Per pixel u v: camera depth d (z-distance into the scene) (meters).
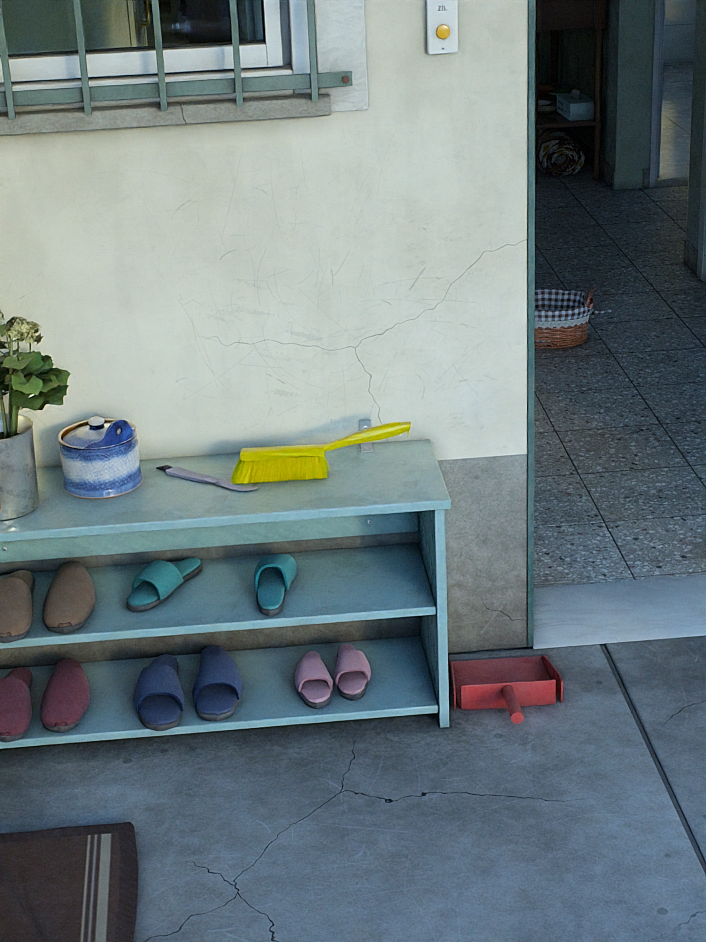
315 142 3.052
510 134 3.076
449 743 3.195
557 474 4.347
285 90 3.010
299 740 3.228
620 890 2.764
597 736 3.195
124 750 3.222
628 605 3.662
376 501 3.041
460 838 2.915
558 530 4.038
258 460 3.132
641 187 7.071
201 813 3.019
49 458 3.260
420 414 3.287
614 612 3.636
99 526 2.998
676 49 9.685
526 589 3.466
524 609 3.485
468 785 3.063
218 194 3.076
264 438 3.280
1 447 2.974
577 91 7.226
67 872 2.847
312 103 2.983
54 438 3.244
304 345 3.209
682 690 3.334
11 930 2.712
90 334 3.165
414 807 3.007
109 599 3.225
